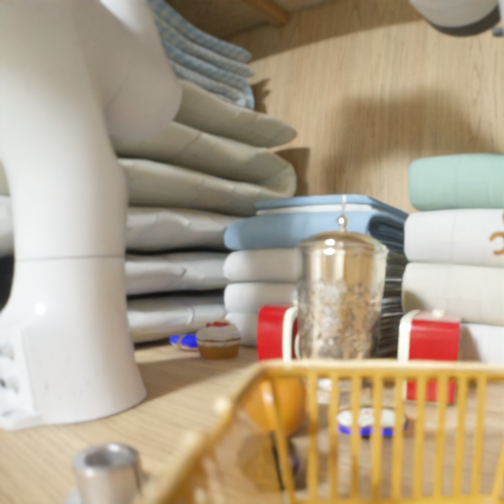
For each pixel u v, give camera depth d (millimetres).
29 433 245
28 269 255
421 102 768
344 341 375
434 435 328
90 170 261
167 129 516
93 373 295
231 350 552
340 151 858
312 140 880
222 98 763
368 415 304
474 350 491
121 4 269
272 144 796
